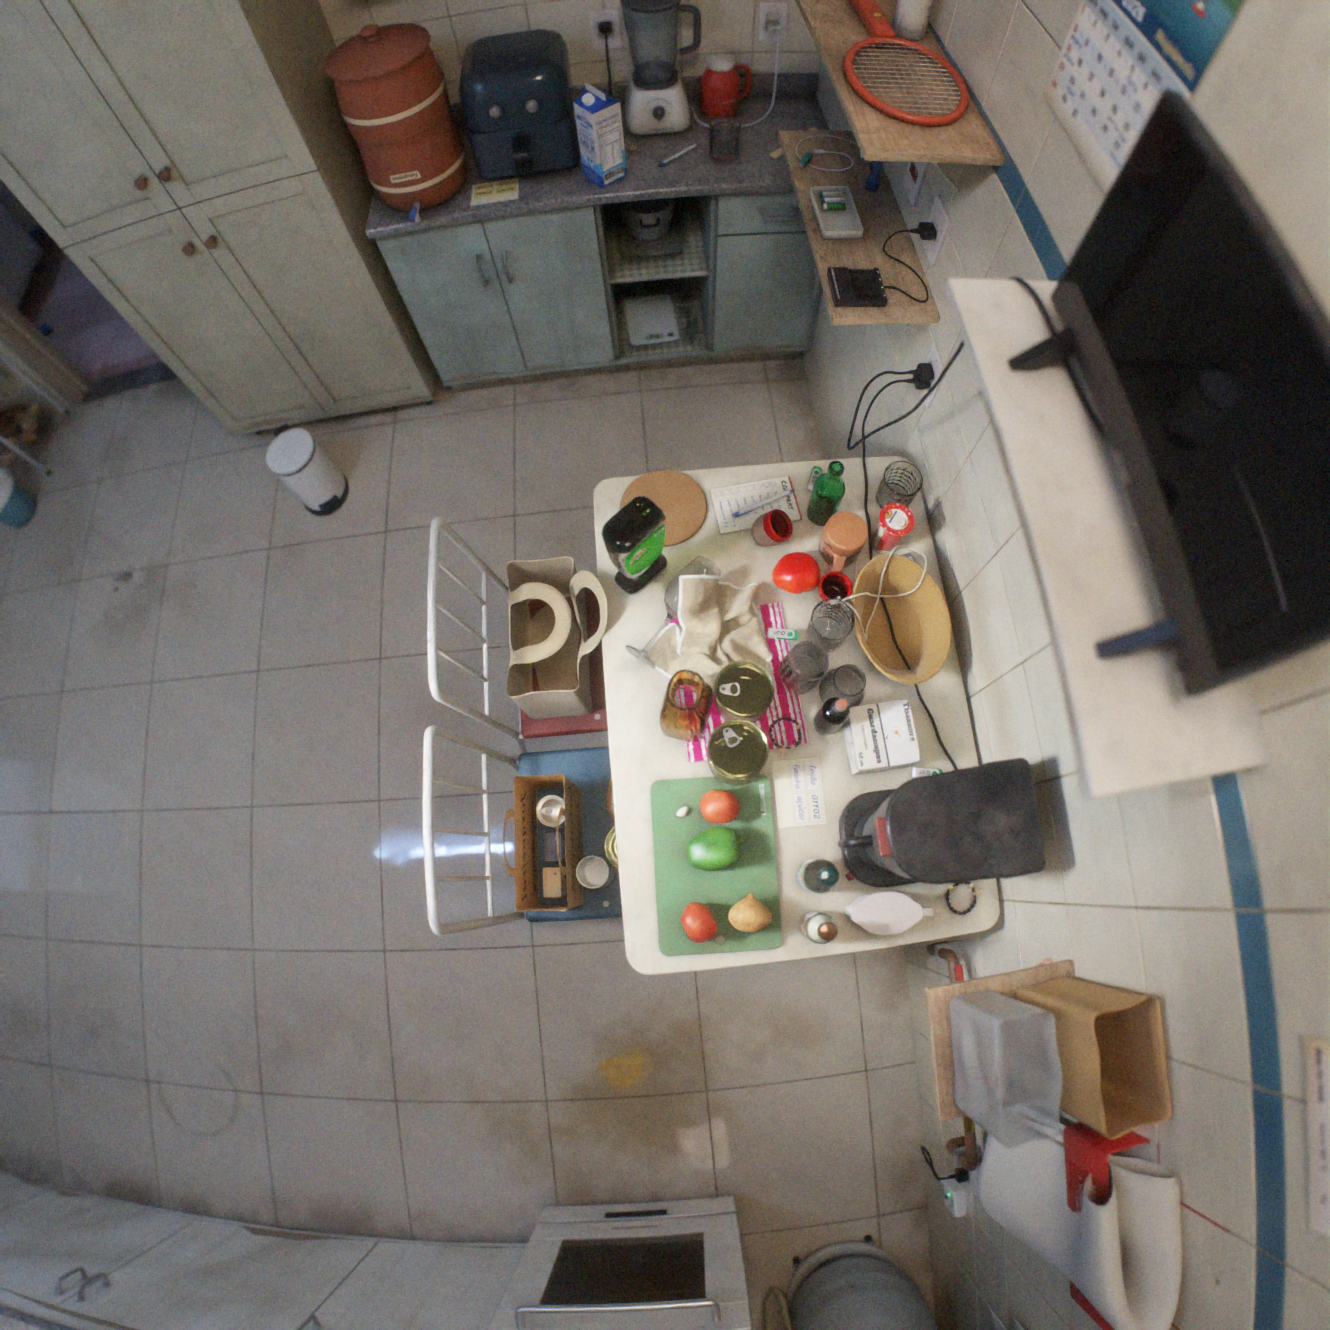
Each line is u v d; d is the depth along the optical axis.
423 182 1.574
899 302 1.299
